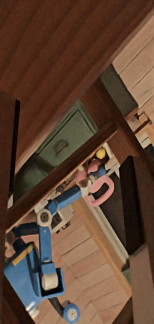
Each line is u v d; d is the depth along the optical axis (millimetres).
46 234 2540
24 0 257
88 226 3508
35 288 2508
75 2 233
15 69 287
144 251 129
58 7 242
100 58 238
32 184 2999
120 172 153
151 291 120
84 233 3603
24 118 300
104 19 225
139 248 132
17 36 273
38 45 264
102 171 2725
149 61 2554
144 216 135
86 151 815
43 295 2507
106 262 3569
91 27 232
